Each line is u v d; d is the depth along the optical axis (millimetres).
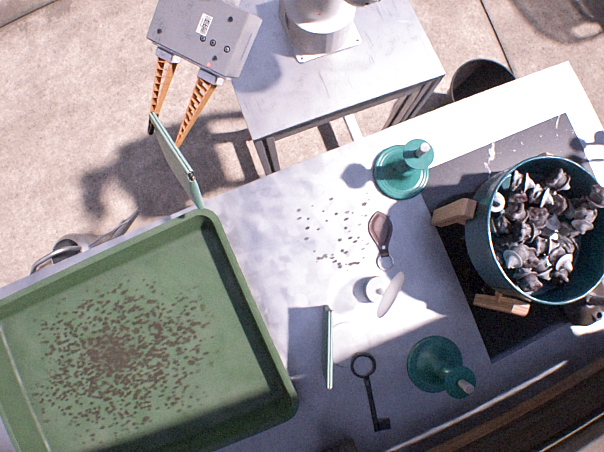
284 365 665
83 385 654
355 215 697
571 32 1673
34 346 662
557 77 732
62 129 1609
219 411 651
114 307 672
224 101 1622
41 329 666
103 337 665
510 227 563
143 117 1614
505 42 1661
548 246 551
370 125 1610
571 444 300
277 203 699
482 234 526
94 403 651
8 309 641
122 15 1675
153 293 676
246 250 689
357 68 719
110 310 672
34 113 1619
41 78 1639
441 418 653
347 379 662
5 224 1558
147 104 1621
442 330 672
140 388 655
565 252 556
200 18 458
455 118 719
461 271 684
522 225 530
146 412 650
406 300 679
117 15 1676
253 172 1585
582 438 300
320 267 686
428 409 655
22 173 1585
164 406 652
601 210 534
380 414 654
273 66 719
